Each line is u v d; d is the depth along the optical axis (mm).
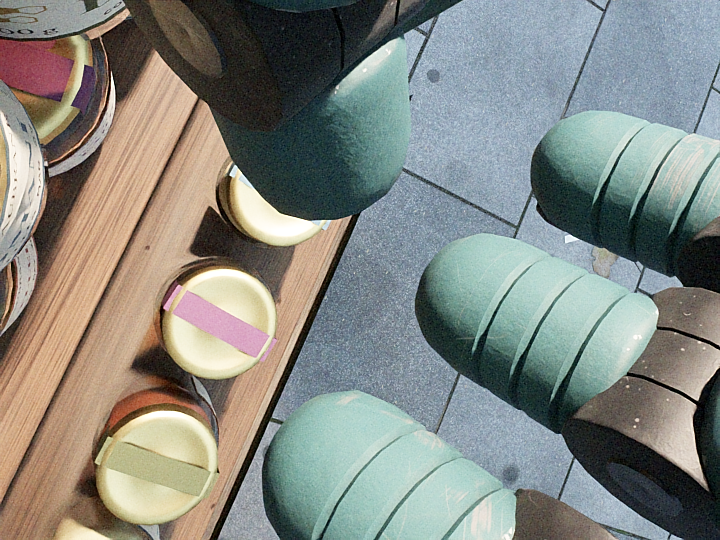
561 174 119
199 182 421
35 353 309
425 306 107
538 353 93
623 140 115
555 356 92
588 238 124
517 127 1532
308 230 355
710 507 77
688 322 88
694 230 105
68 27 174
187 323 333
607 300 94
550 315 94
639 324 90
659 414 80
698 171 106
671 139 113
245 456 496
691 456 77
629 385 85
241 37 69
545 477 1590
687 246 105
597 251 1627
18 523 388
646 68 1671
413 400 1451
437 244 1462
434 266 109
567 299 95
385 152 99
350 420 91
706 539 85
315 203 101
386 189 107
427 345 1460
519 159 1536
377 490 82
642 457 81
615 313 92
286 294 444
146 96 324
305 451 89
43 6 151
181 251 418
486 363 99
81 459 400
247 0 65
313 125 86
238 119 86
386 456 86
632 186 111
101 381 402
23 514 389
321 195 99
